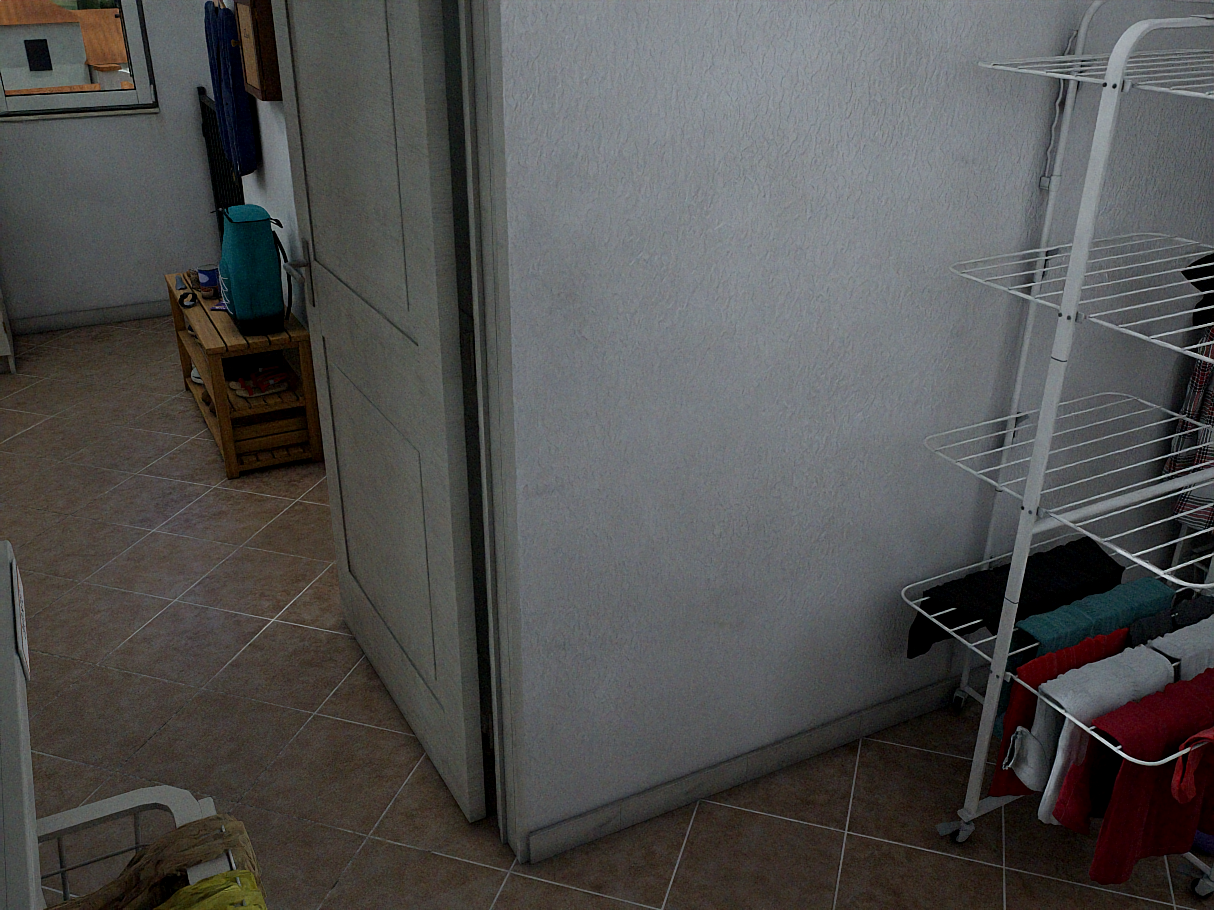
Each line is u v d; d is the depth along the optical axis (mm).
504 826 2270
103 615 3037
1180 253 2462
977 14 1938
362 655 2878
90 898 578
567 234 1732
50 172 4915
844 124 1897
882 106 1920
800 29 1783
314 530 3472
